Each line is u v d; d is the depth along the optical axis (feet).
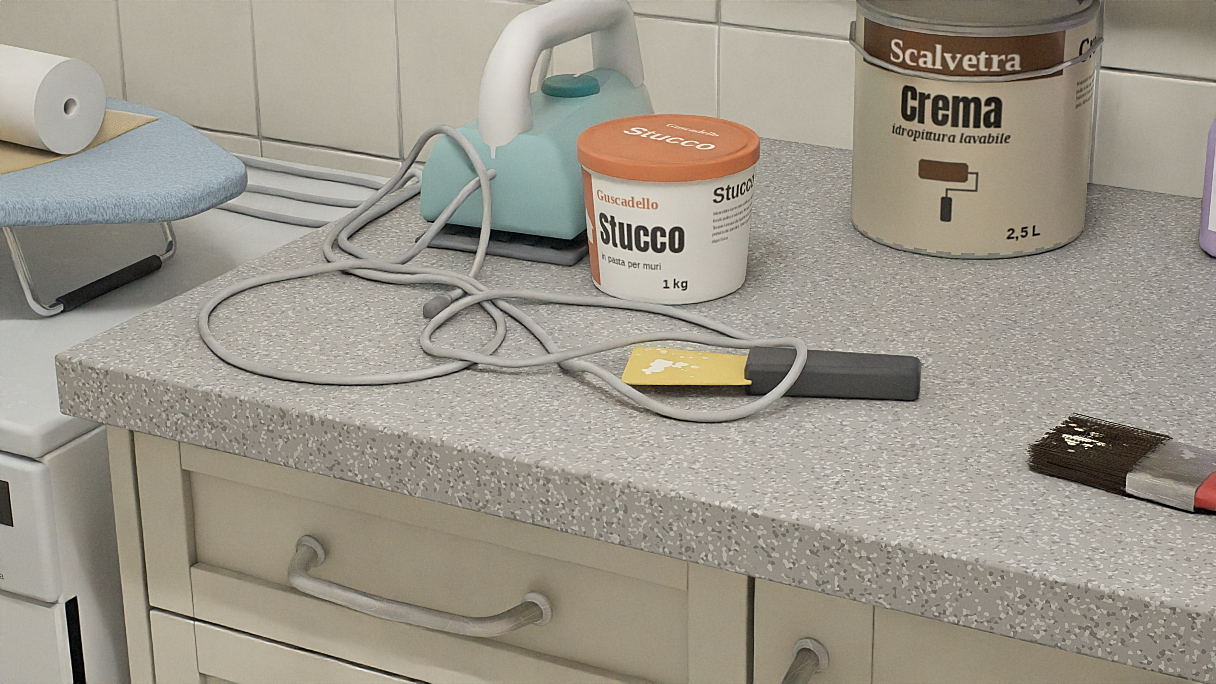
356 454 4.302
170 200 5.165
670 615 4.264
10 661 5.036
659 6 6.022
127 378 4.531
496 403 4.348
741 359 4.448
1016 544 3.770
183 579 4.827
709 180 4.726
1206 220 5.047
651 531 4.025
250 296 4.911
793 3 5.831
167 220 5.181
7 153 5.456
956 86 4.940
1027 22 4.903
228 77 6.808
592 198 4.826
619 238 4.798
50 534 4.851
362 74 6.565
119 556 4.900
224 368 4.530
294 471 4.574
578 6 5.285
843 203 5.459
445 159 5.119
